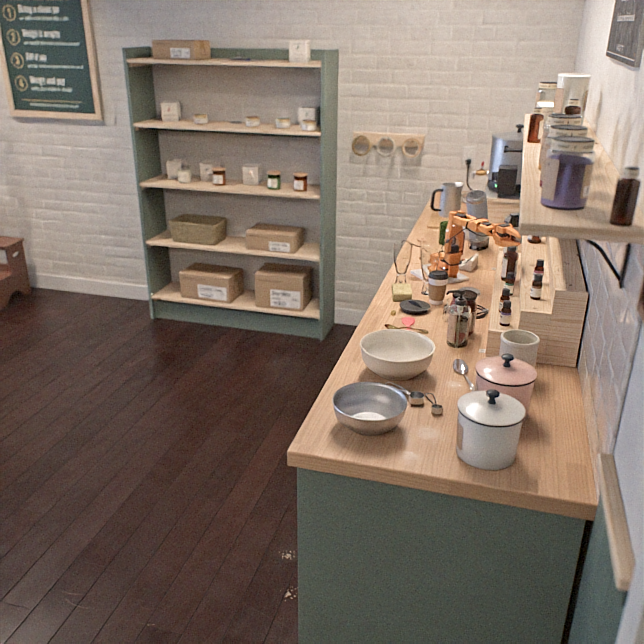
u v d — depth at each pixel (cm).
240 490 274.5
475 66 348.1
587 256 188.5
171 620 215.0
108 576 231.9
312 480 148.2
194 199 422.8
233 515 260.6
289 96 380.8
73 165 437.5
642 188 127.9
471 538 142.4
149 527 254.3
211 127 371.3
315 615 164.3
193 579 230.7
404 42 353.1
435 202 349.5
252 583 229.1
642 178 129.1
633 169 112.3
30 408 332.2
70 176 441.2
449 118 361.6
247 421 322.1
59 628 212.3
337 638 165.3
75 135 428.6
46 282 479.9
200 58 366.3
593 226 115.7
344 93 371.8
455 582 148.3
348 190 392.8
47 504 266.3
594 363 153.8
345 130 379.6
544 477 137.5
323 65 341.3
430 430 153.1
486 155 363.8
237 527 254.4
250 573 233.2
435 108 361.6
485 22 339.0
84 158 433.3
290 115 385.0
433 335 199.9
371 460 142.5
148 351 390.3
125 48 367.2
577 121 152.1
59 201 451.2
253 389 350.3
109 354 386.5
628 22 164.5
